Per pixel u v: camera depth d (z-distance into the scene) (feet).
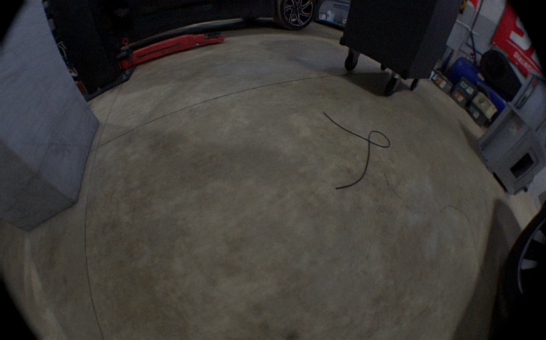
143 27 3.274
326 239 0.996
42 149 0.562
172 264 0.831
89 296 0.495
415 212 1.089
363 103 2.121
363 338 0.537
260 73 2.466
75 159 1.046
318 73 2.645
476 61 2.663
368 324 0.597
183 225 1.005
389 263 0.851
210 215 1.069
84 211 0.910
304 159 1.408
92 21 1.292
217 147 1.448
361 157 1.457
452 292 0.541
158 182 1.192
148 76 2.589
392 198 1.185
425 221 1.025
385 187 1.254
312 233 1.023
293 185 1.248
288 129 1.633
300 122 1.713
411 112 2.215
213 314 0.671
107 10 2.042
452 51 3.547
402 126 1.881
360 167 1.382
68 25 0.924
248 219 1.071
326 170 1.346
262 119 1.711
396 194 1.209
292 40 4.403
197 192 1.169
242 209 1.113
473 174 1.400
